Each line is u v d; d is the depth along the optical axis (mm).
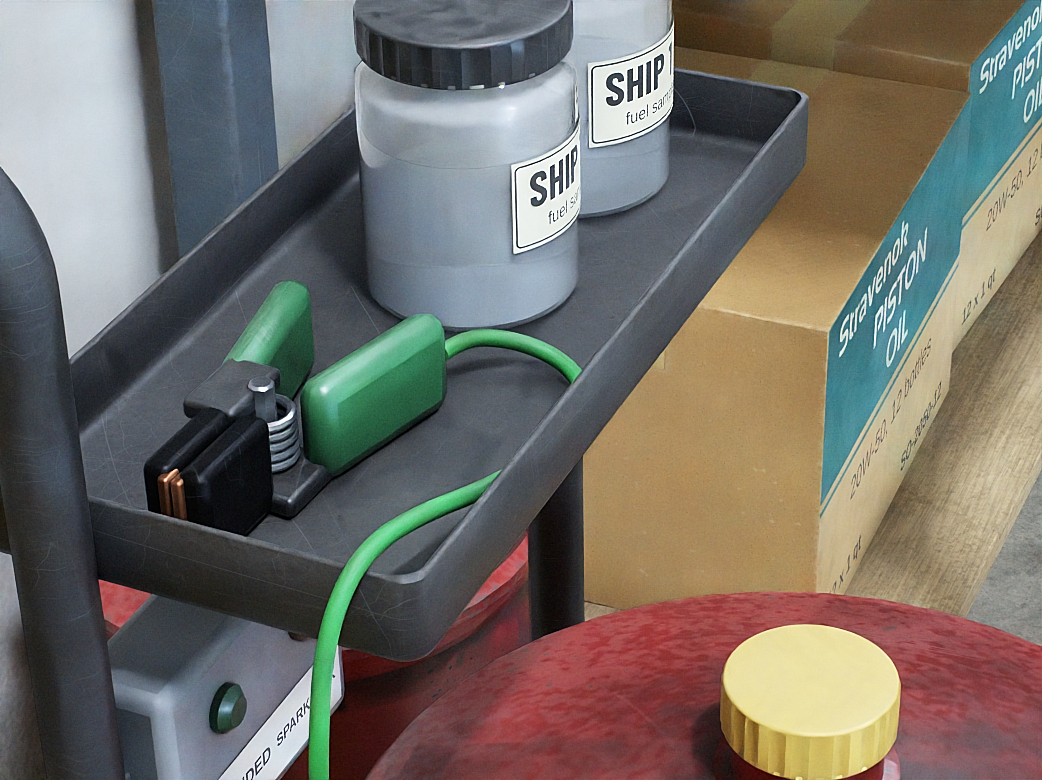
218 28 1520
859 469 1685
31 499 720
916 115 1762
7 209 680
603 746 927
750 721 861
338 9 1824
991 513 1789
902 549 1757
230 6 1518
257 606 734
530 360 847
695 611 1035
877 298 1637
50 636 745
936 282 1799
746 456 1604
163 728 788
